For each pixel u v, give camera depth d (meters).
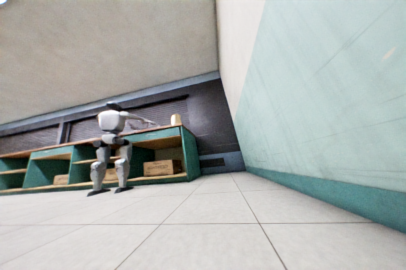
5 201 1.055
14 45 1.354
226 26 0.976
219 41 1.408
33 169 1.585
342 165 0.276
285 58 0.382
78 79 1.917
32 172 1.572
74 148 1.464
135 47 1.514
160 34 1.397
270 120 0.578
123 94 2.393
